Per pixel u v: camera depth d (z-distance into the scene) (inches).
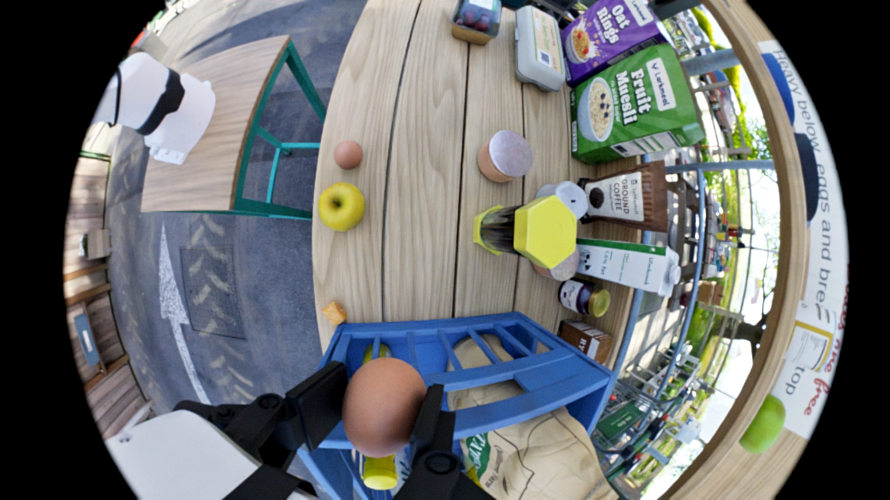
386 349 12.81
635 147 10.38
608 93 10.51
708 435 583.97
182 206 7.18
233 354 35.26
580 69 12.15
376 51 10.06
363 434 2.59
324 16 25.86
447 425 2.83
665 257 8.36
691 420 42.28
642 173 10.19
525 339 14.65
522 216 8.59
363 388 3.16
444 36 10.98
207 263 30.69
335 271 12.27
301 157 35.02
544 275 15.22
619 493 9.45
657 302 81.79
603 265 12.69
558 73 11.17
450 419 2.98
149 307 21.24
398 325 13.18
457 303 14.82
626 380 85.81
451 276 14.39
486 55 12.15
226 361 34.54
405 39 10.33
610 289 15.55
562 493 4.59
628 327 19.16
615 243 11.91
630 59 7.57
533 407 6.40
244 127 8.15
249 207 11.36
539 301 16.78
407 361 14.01
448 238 13.92
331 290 12.37
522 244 8.69
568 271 14.20
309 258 39.26
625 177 11.39
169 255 24.73
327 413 2.92
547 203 8.38
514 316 15.14
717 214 43.14
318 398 2.73
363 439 2.55
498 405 6.65
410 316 14.06
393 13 9.33
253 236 34.41
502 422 5.90
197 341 30.58
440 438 2.51
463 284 14.71
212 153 7.54
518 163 11.88
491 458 8.33
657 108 7.19
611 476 19.66
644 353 87.14
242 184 9.91
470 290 14.92
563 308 17.73
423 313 14.27
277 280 37.64
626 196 11.53
